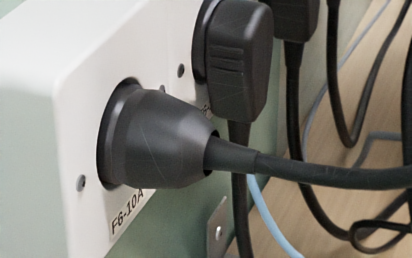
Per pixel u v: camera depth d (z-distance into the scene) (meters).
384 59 0.791
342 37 0.844
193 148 0.297
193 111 0.303
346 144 0.605
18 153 0.286
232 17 0.361
